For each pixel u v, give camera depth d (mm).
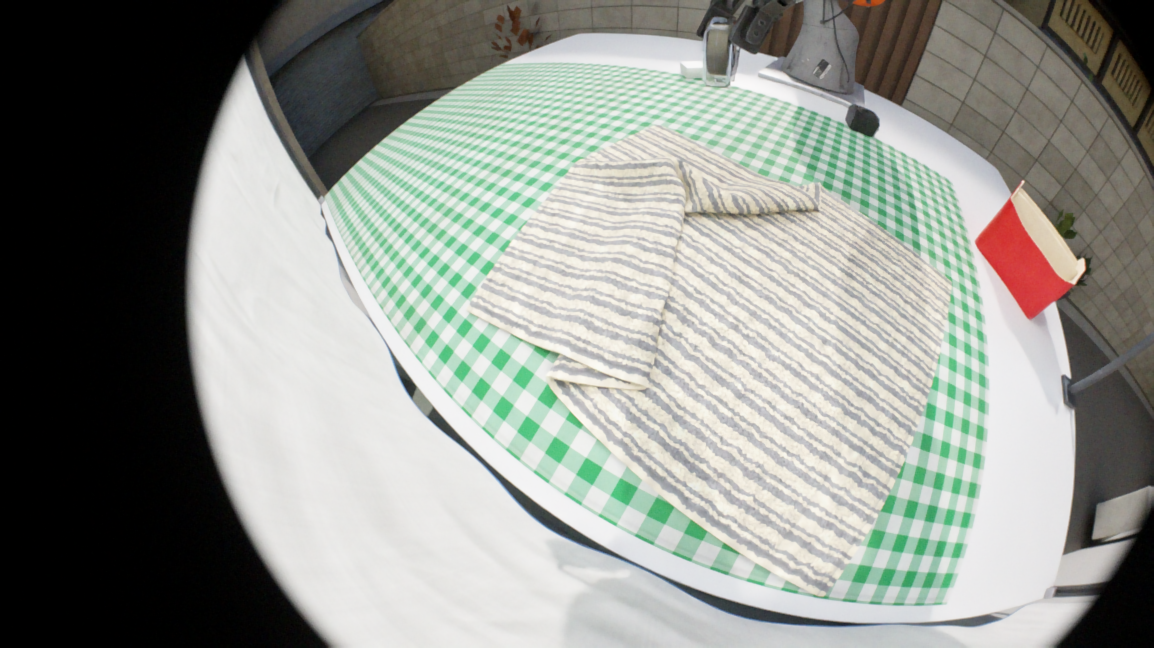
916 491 207
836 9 515
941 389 267
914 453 229
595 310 276
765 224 371
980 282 365
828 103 657
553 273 312
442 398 229
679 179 357
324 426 60
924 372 274
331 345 131
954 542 167
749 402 254
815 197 397
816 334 294
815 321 302
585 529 189
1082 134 664
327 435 58
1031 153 1102
